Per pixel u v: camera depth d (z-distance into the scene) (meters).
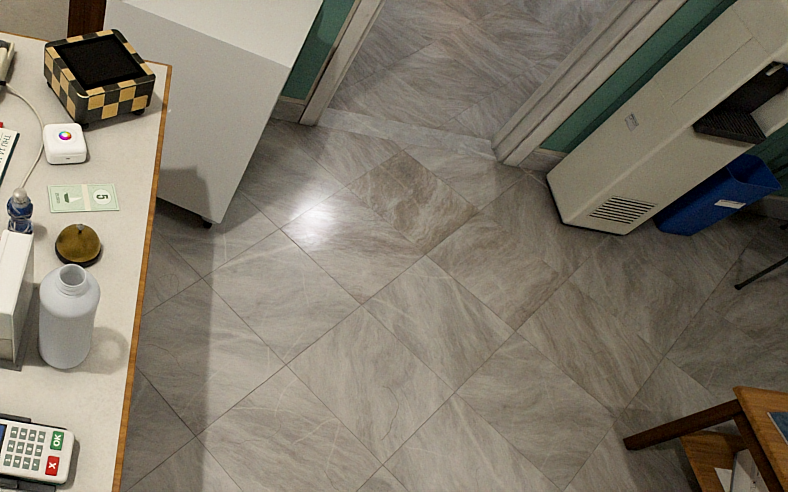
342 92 2.958
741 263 2.700
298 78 2.587
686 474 2.073
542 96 2.602
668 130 2.211
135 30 1.743
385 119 2.892
